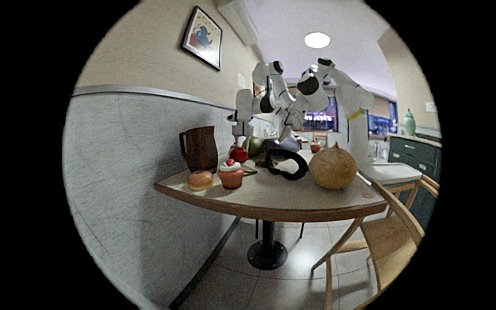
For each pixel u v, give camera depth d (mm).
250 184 349
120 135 217
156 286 163
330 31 954
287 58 2290
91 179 101
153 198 343
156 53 260
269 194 286
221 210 258
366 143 406
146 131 323
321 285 341
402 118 711
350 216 175
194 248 508
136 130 279
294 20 948
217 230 768
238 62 1075
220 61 710
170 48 315
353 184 265
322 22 803
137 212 259
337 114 3499
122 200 210
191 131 383
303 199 247
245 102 565
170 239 375
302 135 3885
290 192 286
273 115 3973
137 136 286
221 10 508
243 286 444
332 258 533
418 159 306
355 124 424
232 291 398
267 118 2779
